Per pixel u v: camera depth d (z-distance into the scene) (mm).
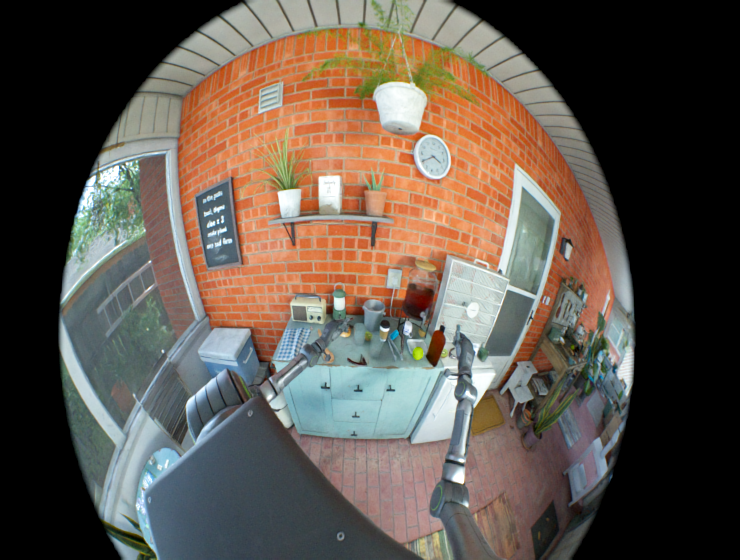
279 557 58
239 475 91
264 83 439
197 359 1224
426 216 904
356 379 997
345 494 1121
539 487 678
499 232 852
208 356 1109
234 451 103
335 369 961
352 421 1249
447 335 1137
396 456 1343
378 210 799
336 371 969
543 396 1262
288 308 1293
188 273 1044
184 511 56
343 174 815
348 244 1037
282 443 116
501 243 890
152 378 663
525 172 529
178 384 905
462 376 543
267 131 642
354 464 1305
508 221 789
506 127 405
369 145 716
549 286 941
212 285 1184
